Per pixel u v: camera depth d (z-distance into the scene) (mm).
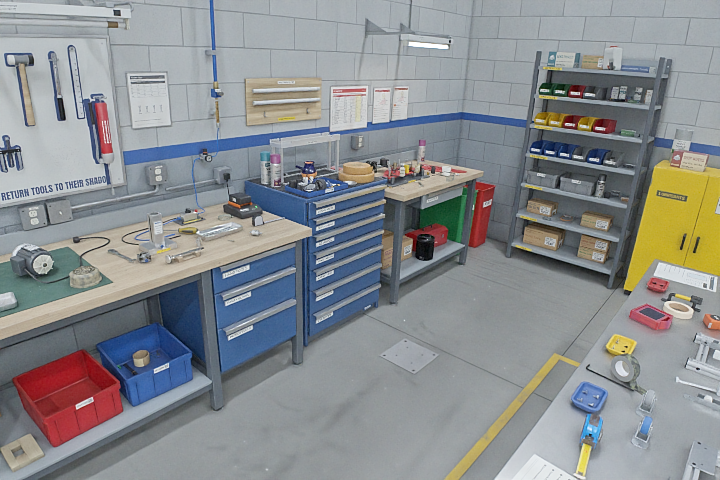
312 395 2656
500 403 2640
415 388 2745
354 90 3660
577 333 3360
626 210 3801
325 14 3245
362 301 3420
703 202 3381
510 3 4355
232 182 3045
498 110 4711
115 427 2067
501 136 4760
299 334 2829
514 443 2356
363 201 3122
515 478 1139
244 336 2489
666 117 3755
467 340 3238
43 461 1860
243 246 2323
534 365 2986
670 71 3651
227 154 2960
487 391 2736
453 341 3222
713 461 1145
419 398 2663
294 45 3120
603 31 3900
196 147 2784
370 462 2220
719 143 3552
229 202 2793
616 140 4033
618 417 1349
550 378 2863
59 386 2263
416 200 3522
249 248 2307
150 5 2361
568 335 3332
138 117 2473
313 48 3248
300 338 2846
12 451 1882
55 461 1872
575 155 3994
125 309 2710
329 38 3332
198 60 2644
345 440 2346
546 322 3495
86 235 2384
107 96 2312
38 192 2189
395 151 4276
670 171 3479
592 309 3702
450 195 3842
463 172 4023
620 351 1666
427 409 2579
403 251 3914
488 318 3526
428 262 3933
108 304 1891
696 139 3651
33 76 2044
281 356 2992
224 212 2806
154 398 2262
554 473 1155
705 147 3622
